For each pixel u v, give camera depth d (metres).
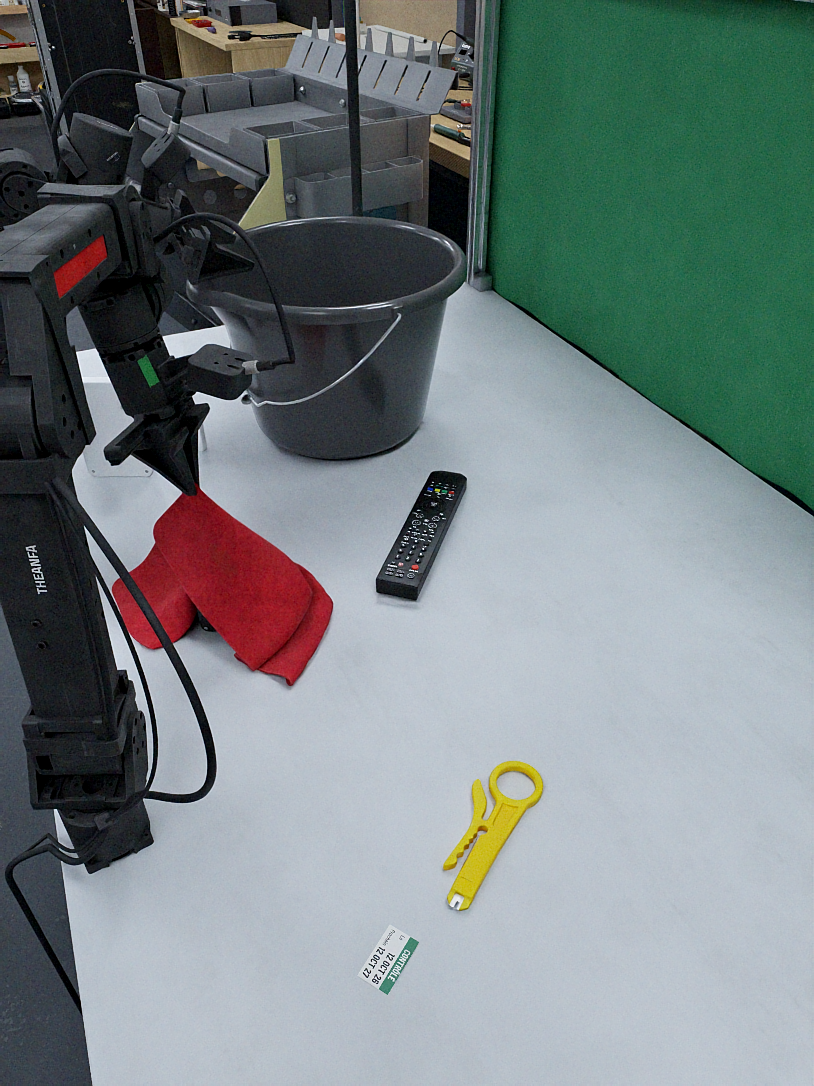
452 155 1.885
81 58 4.475
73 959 1.356
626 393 1.284
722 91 0.996
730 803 0.711
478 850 0.669
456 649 0.856
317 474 1.112
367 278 1.229
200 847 0.681
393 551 0.948
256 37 4.038
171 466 0.793
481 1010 0.581
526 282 1.515
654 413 1.235
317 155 1.509
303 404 1.055
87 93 4.576
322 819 0.701
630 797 0.716
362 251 1.212
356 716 0.787
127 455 0.718
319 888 0.652
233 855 0.675
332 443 1.097
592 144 1.239
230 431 1.201
